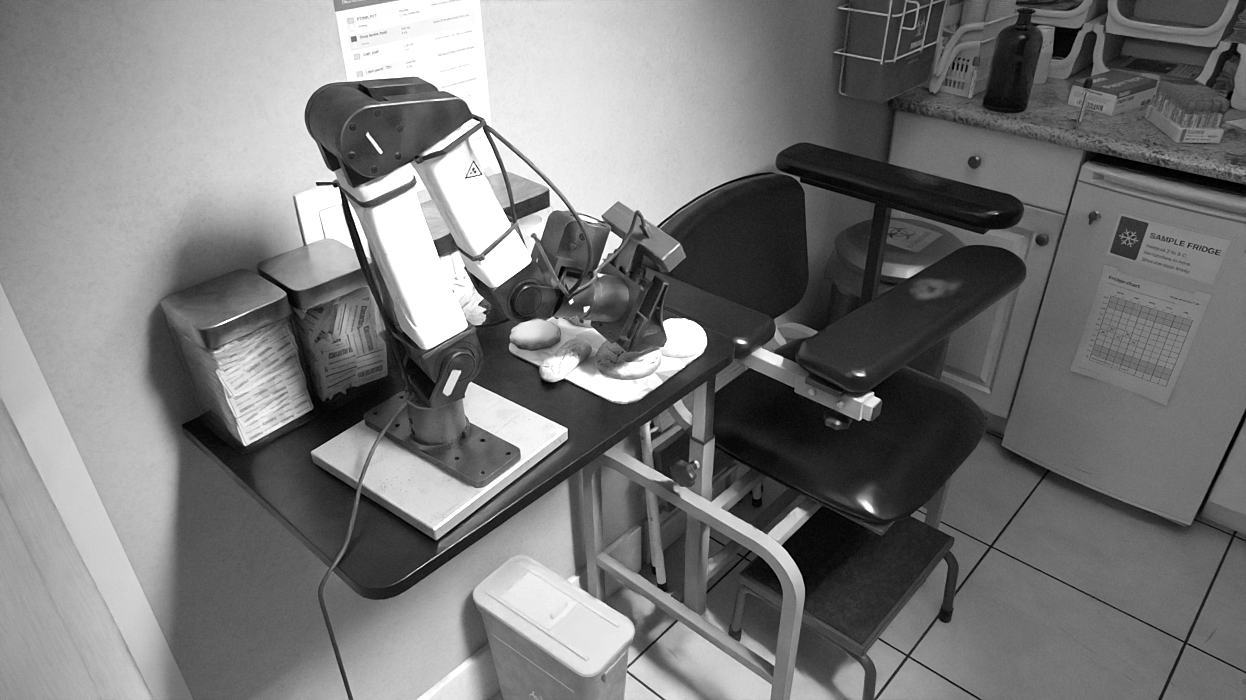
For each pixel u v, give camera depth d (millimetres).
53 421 947
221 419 1026
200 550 1150
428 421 949
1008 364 2270
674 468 1436
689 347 1161
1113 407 2088
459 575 1580
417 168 836
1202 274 1837
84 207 895
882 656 1852
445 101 774
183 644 1184
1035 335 2166
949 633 1900
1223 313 1846
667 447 1878
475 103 1217
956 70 2127
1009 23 2108
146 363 1003
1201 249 1818
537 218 1394
